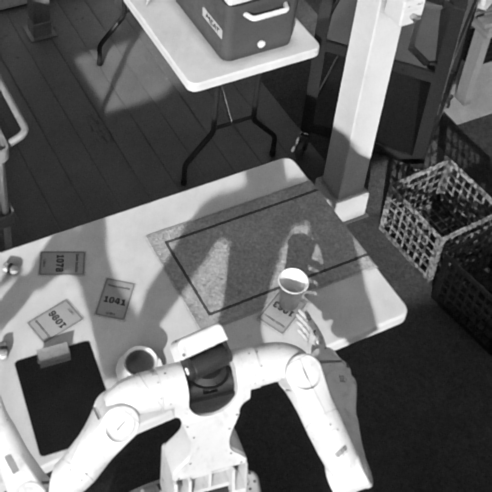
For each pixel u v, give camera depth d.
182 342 2.552
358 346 4.182
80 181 4.744
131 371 3.118
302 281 3.344
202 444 2.674
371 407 3.988
